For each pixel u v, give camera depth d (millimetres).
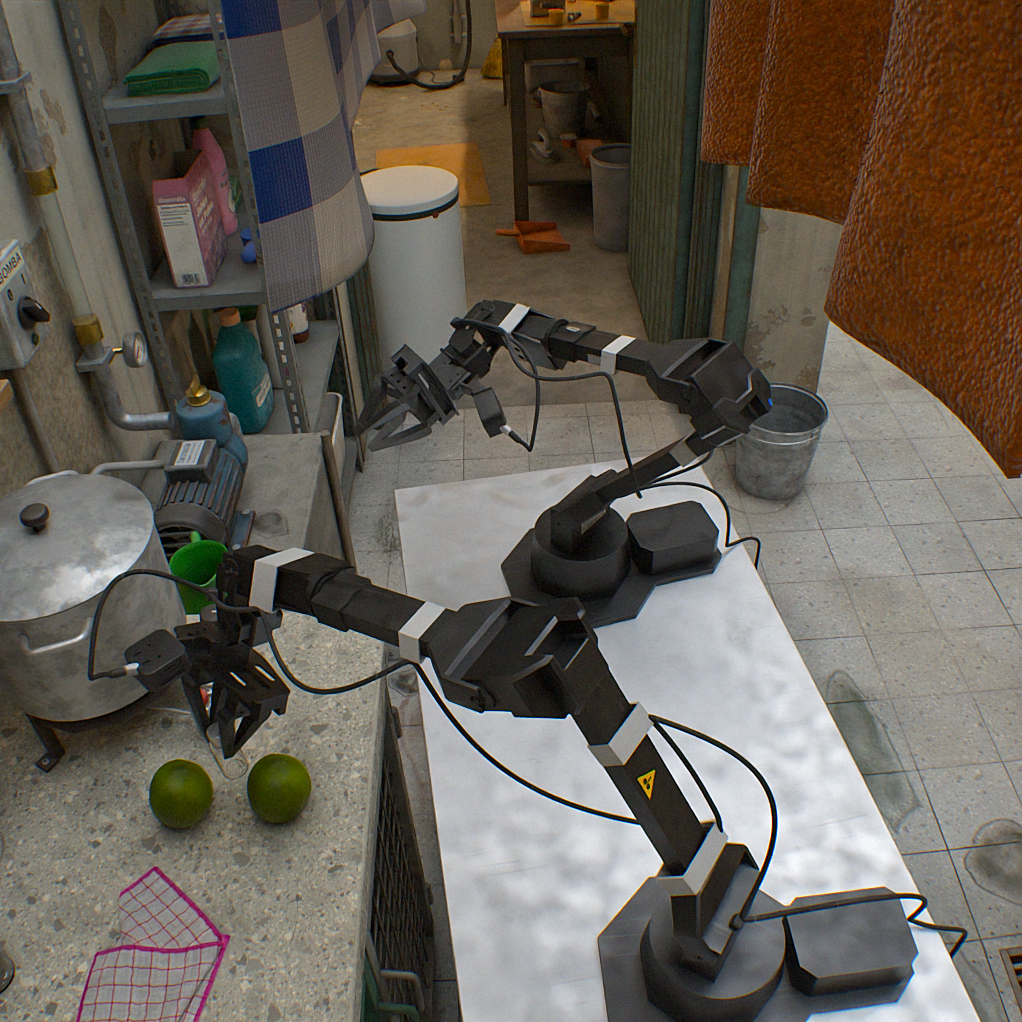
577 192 4608
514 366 3378
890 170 324
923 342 336
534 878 971
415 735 2162
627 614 1247
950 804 1928
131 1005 874
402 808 1437
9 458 1408
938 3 286
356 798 1064
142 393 1976
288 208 265
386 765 1341
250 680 917
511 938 920
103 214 1794
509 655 726
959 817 1902
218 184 2079
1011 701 2124
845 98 423
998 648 2253
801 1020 826
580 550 1242
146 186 2030
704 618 1246
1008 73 273
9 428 1412
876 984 838
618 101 5036
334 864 999
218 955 919
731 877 790
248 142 245
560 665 704
